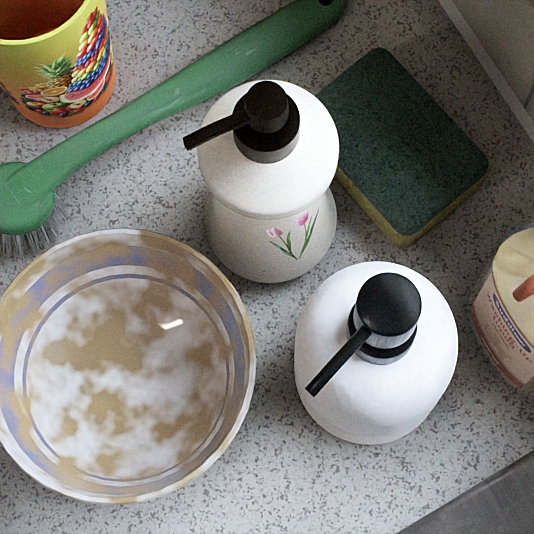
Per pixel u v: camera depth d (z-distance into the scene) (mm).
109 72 713
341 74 706
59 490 618
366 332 542
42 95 680
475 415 686
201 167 597
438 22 748
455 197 687
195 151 729
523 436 683
